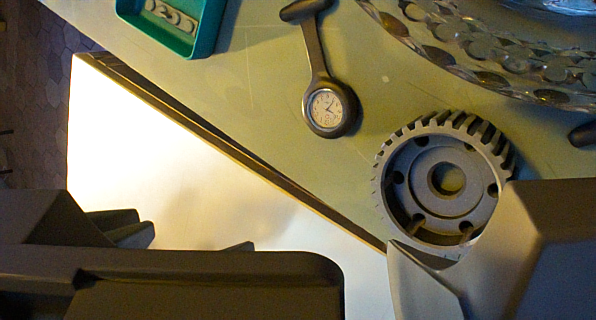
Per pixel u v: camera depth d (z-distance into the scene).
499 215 0.055
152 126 0.386
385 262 0.290
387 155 0.215
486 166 0.205
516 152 0.209
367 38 0.237
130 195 0.433
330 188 0.275
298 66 0.265
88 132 0.449
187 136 0.363
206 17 0.272
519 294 0.050
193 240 0.394
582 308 0.052
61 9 0.392
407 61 0.229
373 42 0.236
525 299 0.050
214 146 0.351
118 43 0.355
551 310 0.052
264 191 0.332
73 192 0.502
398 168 0.230
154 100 0.391
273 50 0.272
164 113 0.375
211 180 0.361
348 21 0.241
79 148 0.468
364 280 0.302
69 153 0.484
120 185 0.439
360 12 0.236
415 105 0.232
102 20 0.360
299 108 0.273
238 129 0.304
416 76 0.228
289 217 0.325
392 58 0.233
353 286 0.309
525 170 0.209
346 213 0.273
